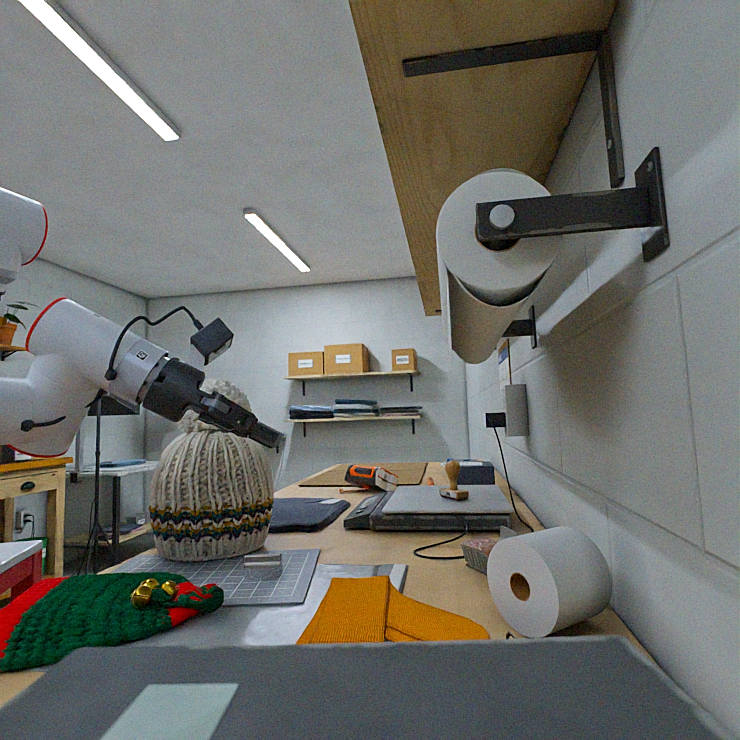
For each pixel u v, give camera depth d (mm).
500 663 147
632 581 453
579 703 125
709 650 316
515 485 1273
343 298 4561
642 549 425
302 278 4407
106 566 3604
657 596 397
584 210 373
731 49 260
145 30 1541
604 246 485
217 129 2093
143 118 1926
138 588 492
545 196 380
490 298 432
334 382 4494
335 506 1068
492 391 1800
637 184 387
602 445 525
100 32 1540
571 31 439
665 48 334
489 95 527
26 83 1755
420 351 4386
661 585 388
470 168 685
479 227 386
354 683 138
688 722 115
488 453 2142
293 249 3630
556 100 538
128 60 1667
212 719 123
